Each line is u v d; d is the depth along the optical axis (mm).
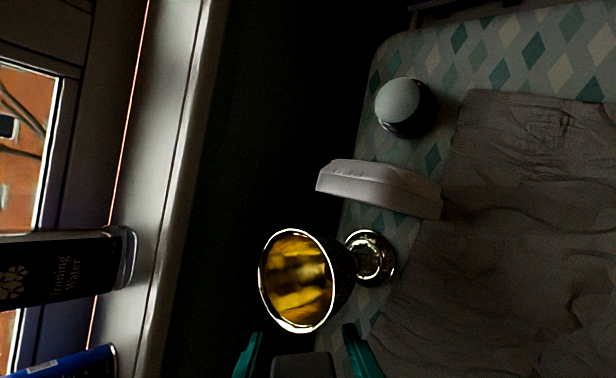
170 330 357
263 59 394
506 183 269
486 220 277
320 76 497
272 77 413
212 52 308
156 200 335
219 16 307
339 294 219
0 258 255
